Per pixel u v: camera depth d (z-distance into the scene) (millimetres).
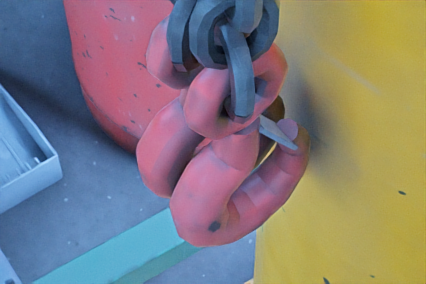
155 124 362
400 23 311
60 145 1304
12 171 1282
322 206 426
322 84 368
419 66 321
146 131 367
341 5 329
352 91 354
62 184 1276
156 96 1160
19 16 1407
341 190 404
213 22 290
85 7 1103
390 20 313
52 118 1325
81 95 1342
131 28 1074
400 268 420
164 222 1035
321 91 371
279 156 379
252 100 309
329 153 394
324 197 420
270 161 385
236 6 276
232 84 305
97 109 1279
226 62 306
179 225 363
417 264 412
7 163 1288
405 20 309
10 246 1234
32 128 1275
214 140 347
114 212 1257
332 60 353
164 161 365
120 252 1018
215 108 314
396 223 397
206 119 316
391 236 406
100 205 1262
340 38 341
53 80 1354
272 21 297
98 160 1293
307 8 352
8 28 1397
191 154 369
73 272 1008
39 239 1239
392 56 325
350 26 332
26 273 1217
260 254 557
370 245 419
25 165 1236
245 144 340
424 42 312
